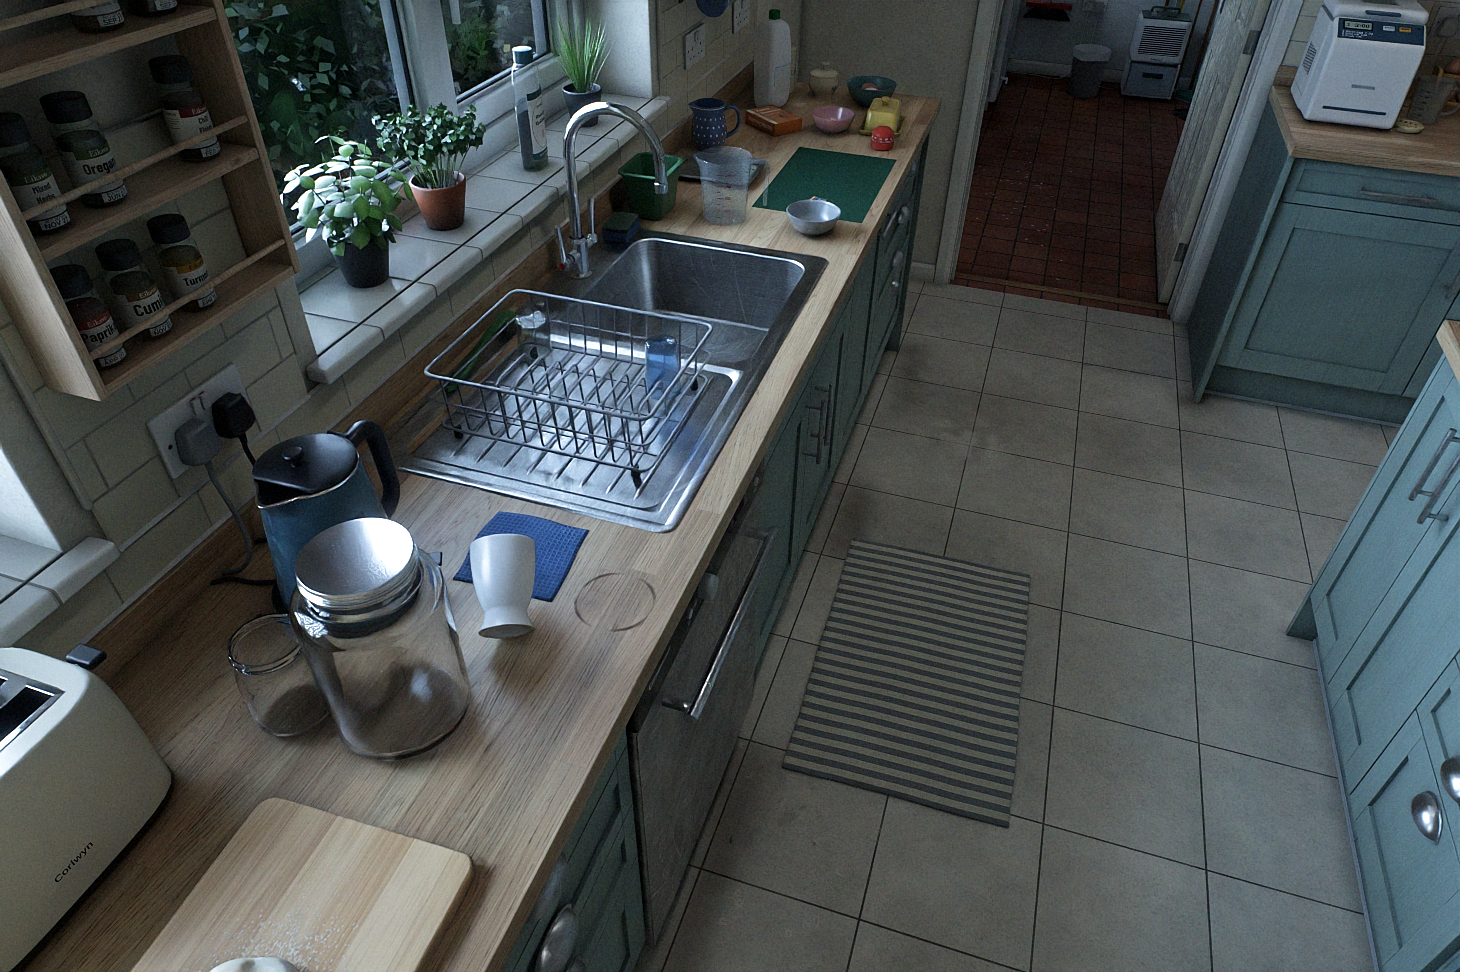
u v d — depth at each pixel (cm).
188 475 119.6
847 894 188.9
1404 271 285.3
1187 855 196.8
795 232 215.8
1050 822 202.2
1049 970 178.1
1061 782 209.9
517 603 116.0
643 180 212.3
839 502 283.4
